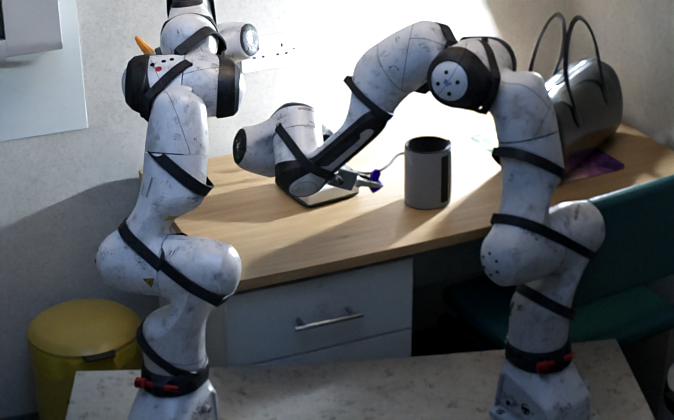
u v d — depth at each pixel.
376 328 2.615
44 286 3.109
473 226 2.591
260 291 2.526
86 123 3.028
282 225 2.697
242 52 2.664
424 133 3.122
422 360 2.390
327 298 2.567
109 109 3.037
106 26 2.987
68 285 3.123
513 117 2.070
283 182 2.333
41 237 3.076
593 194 2.666
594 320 2.632
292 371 2.408
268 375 2.403
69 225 3.085
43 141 3.019
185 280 2.112
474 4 3.199
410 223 2.640
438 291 3.386
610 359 2.291
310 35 3.111
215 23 2.453
